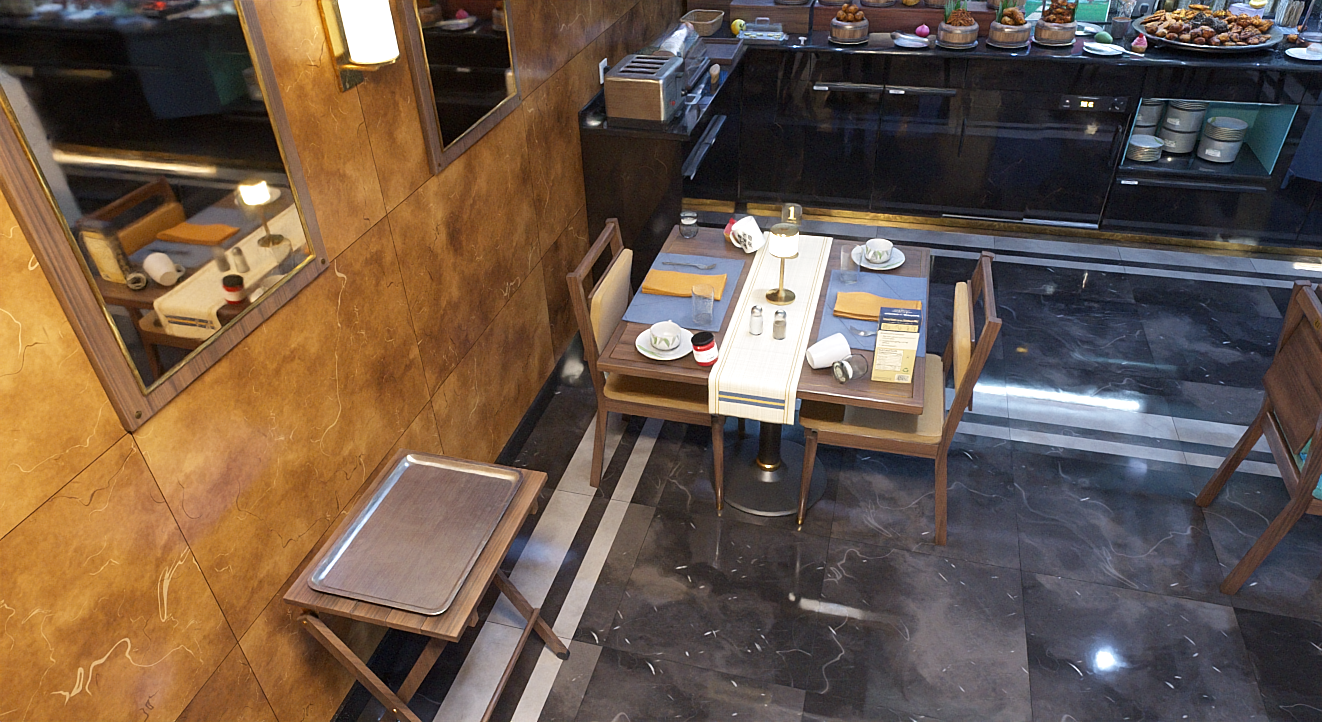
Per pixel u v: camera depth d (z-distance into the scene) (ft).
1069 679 7.929
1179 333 12.395
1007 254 14.470
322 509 6.988
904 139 14.561
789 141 15.124
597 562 9.292
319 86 6.267
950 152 14.477
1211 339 12.243
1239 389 11.298
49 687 4.746
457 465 7.001
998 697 7.808
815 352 7.717
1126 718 7.594
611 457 10.670
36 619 4.614
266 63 5.620
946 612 8.590
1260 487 9.833
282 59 5.861
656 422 11.194
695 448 10.750
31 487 4.485
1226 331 12.391
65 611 4.781
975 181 14.642
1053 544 9.258
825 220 15.752
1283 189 13.416
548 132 10.461
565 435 11.048
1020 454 10.437
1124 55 13.034
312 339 6.574
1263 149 13.691
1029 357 12.055
